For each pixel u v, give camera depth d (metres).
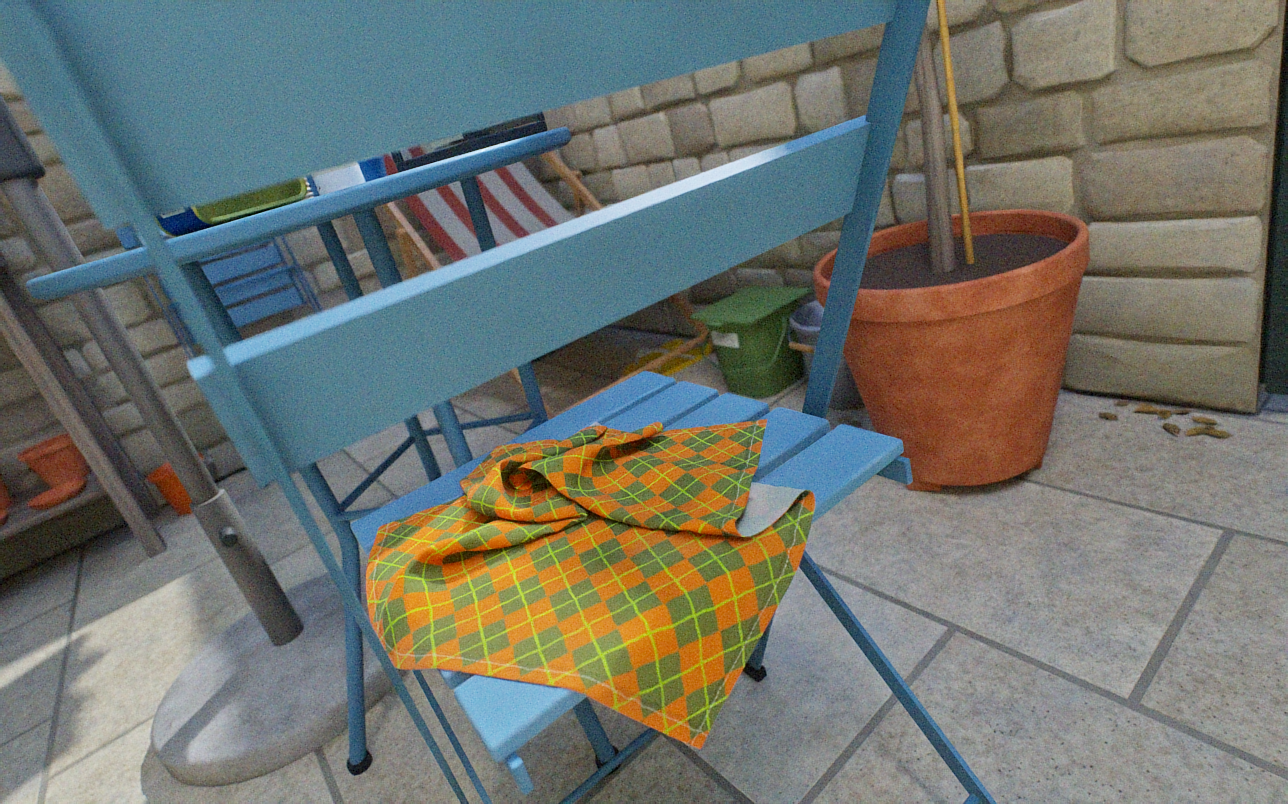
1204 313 1.130
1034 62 1.163
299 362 0.266
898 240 1.303
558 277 0.329
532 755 0.899
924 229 1.290
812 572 0.674
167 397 2.103
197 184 0.212
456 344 0.311
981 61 1.224
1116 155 1.135
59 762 1.142
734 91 1.713
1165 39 1.018
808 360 1.550
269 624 1.131
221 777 0.984
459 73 0.246
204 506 1.049
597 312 0.360
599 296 0.354
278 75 0.210
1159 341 1.213
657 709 0.378
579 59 0.274
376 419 0.304
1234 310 1.099
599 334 2.605
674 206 0.354
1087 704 0.762
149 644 1.408
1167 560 0.915
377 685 1.065
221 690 1.093
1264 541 0.902
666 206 0.351
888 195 1.499
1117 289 1.217
